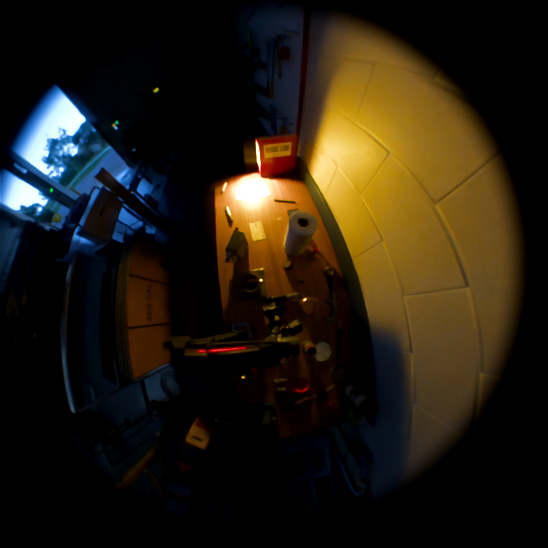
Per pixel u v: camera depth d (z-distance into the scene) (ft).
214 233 6.077
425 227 0.637
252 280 2.229
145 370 2.868
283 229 2.467
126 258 3.384
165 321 4.537
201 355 0.816
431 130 0.296
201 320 5.001
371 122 0.718
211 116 9.090
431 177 0.461
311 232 1.578
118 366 2.568
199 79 5.460
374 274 1.390
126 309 2.911
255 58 1.600
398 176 0.741
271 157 2.425
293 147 2.229
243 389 1.740
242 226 2.579
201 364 0.792
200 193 7.051
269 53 1.250
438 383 0.411
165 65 3.412
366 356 1.490
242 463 2.775
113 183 3.294
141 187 8.590
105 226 3.143
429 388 0.476
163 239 6.403
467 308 0.329
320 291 2.079
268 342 1.035
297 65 0.971
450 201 0.383
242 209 2.705
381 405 1.021
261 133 4.316
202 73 5.035
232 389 4.083
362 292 1.681
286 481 1.793
